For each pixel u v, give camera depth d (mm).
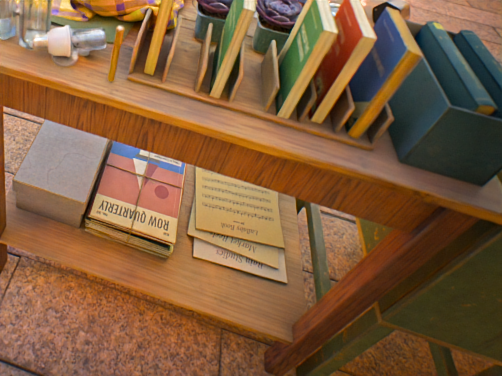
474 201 545
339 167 560
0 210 917
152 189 1046
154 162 1111
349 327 845
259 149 579
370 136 591
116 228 977
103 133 683
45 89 660
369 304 737
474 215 547
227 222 1078
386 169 566
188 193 1146
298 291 982
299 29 607
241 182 1182
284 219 1126
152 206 1009
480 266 615
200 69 614
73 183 983
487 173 551
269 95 592
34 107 691
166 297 929
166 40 711
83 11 733
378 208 619
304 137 590
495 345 711
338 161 565
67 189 969
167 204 1019
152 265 979
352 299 742
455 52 588
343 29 577
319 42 522
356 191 612
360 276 726
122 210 989
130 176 1066
